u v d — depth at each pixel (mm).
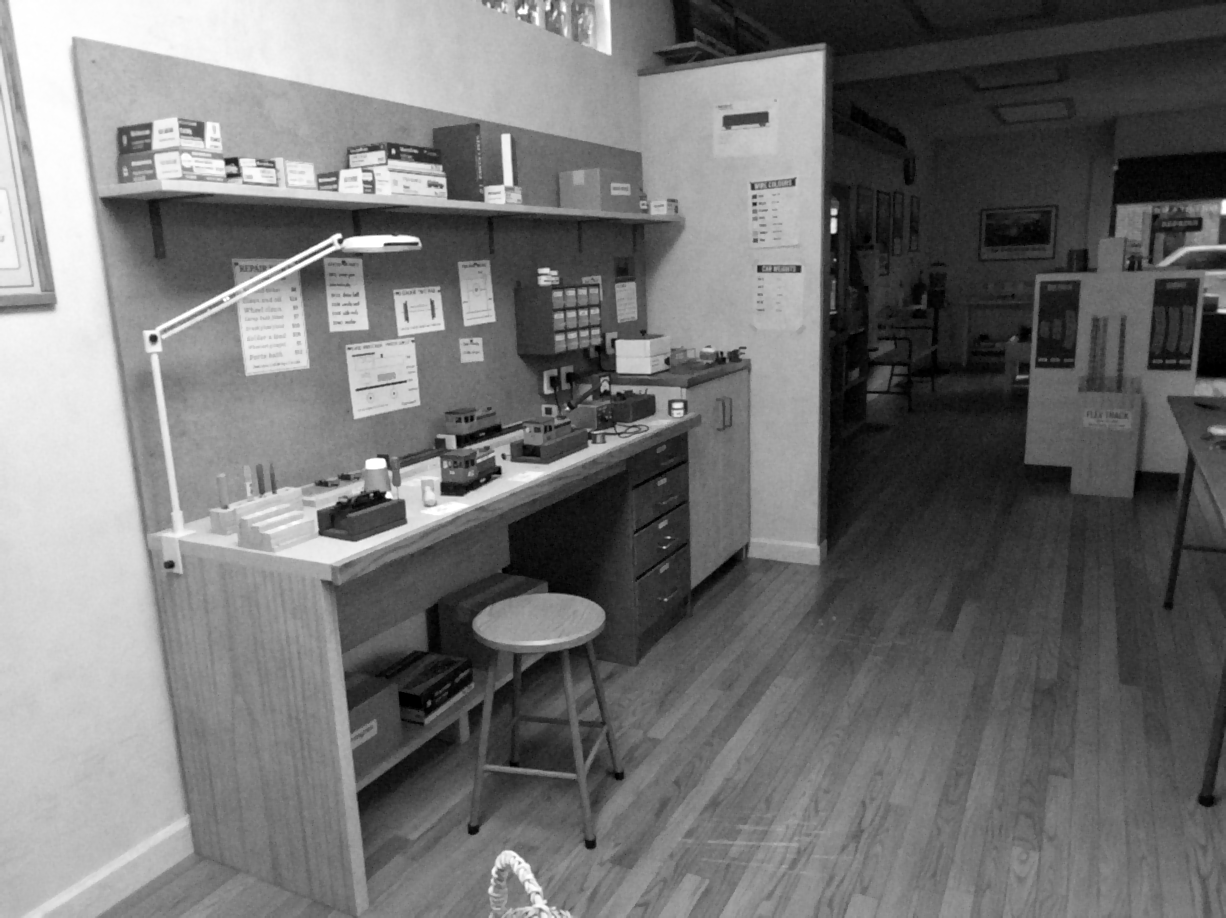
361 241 2048
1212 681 2759
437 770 2429
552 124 3302
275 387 2221
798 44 5691
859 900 1878
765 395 3906
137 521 1949
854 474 5557
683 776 2358
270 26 2170
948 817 2144
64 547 1812
